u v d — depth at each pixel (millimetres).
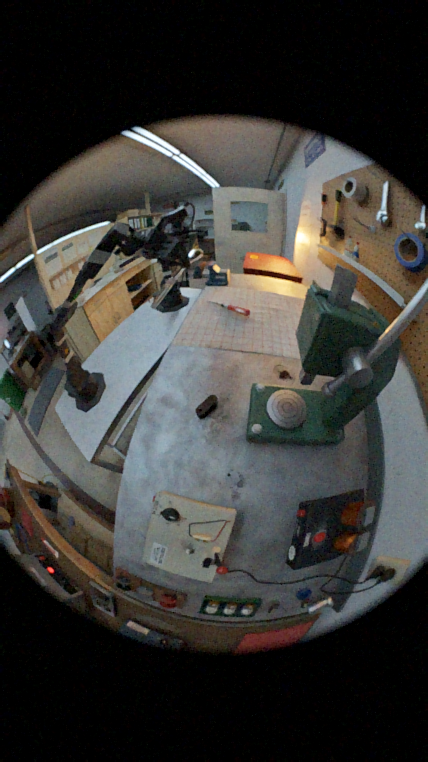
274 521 268
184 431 406
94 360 712
